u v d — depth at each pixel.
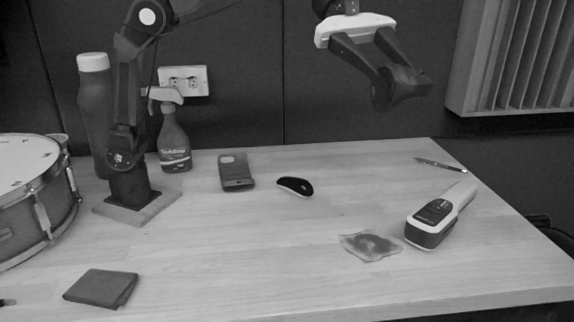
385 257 0.677
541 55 1.015
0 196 0.612
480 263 0.660
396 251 0.691
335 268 0.653
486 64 0.991
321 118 1.104
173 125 0.922
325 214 0.799
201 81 0.982
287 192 0.880
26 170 0.706
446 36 1.038
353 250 0.694
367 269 0.650
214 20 0.951
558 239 1.348
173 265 0.663
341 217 0.788
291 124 1.102
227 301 0.589
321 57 1.024
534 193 1.326
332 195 0.867
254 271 0.648
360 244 0.709
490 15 0.937
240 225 0.766
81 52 0.948
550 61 1.037
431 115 1.141
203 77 0.978
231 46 0.984
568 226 1.417
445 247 0.699
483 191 0.876
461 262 0.663
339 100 1.086
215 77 1.015
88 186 0.913
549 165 1.278
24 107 0.993
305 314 0.572
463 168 0.980
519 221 0.770
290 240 0.722
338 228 0.755
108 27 0.930
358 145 1.116
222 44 0.979
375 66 1.053
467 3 0.982
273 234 0.739
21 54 0.935
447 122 1.158
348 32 0.584
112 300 0.576
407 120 1.140
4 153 0.775
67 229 0.752
